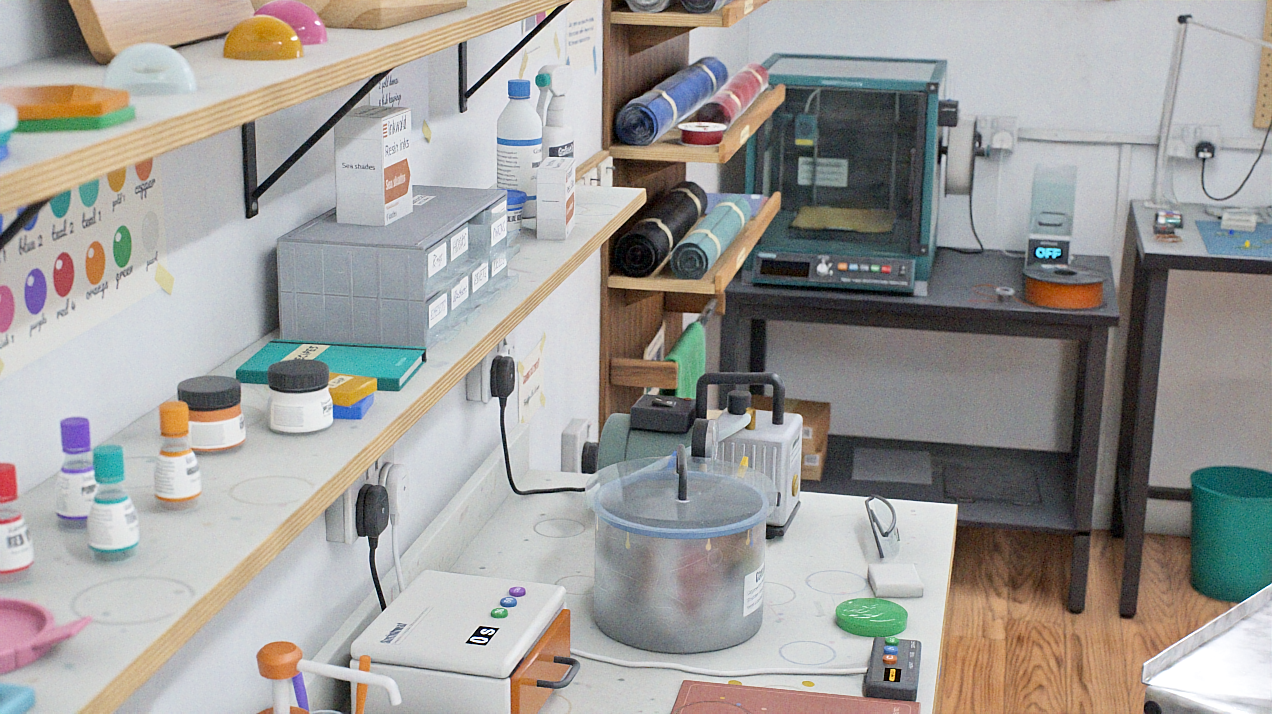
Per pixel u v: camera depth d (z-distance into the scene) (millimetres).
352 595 2132
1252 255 4196
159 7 1408
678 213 3532
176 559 1268
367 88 1708
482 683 1887
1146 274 4799
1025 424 5048
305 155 1897
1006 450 5007
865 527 2544
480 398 2529
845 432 5154
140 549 1284
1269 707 2022
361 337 1772
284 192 1849
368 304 1761
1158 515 5026
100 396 1499
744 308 4482
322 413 1525
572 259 2166
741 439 2467
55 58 1372
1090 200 4857
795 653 2154
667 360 3473
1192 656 2144
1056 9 4748
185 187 1627
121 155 1054
